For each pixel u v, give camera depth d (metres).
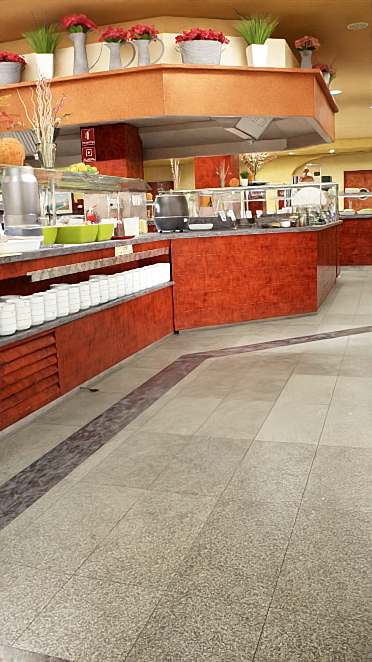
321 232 6.366
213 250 5.448
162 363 4.355
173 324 5.377
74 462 2.629
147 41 4.948
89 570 1.802
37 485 2.409
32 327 3.234
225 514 2.115
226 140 8.480
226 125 6.426
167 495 2.281
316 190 6.992
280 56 5.445
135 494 2.300
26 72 5.573
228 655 1.420
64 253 3.457
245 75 5.099
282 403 3.327
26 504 2.247
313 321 5.759
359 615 1.541
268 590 1.669
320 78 5.454
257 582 1.709
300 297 5.978
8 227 3.431
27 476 2.499
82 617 1.583
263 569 1.772
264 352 4.564
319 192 6.985
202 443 2.792
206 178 11.127
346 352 4.451
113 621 1.563
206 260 5.430
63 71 5.456
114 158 8.293
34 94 5.289
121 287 4.271
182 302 5.385
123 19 5.464
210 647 1.451
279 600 1.622
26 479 2.470
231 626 1.525
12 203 3.396
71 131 8.705
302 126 7.729
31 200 3.427
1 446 2.849
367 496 2.197
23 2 4.886
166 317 5.201
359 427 2.905
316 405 3.266
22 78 5.598
